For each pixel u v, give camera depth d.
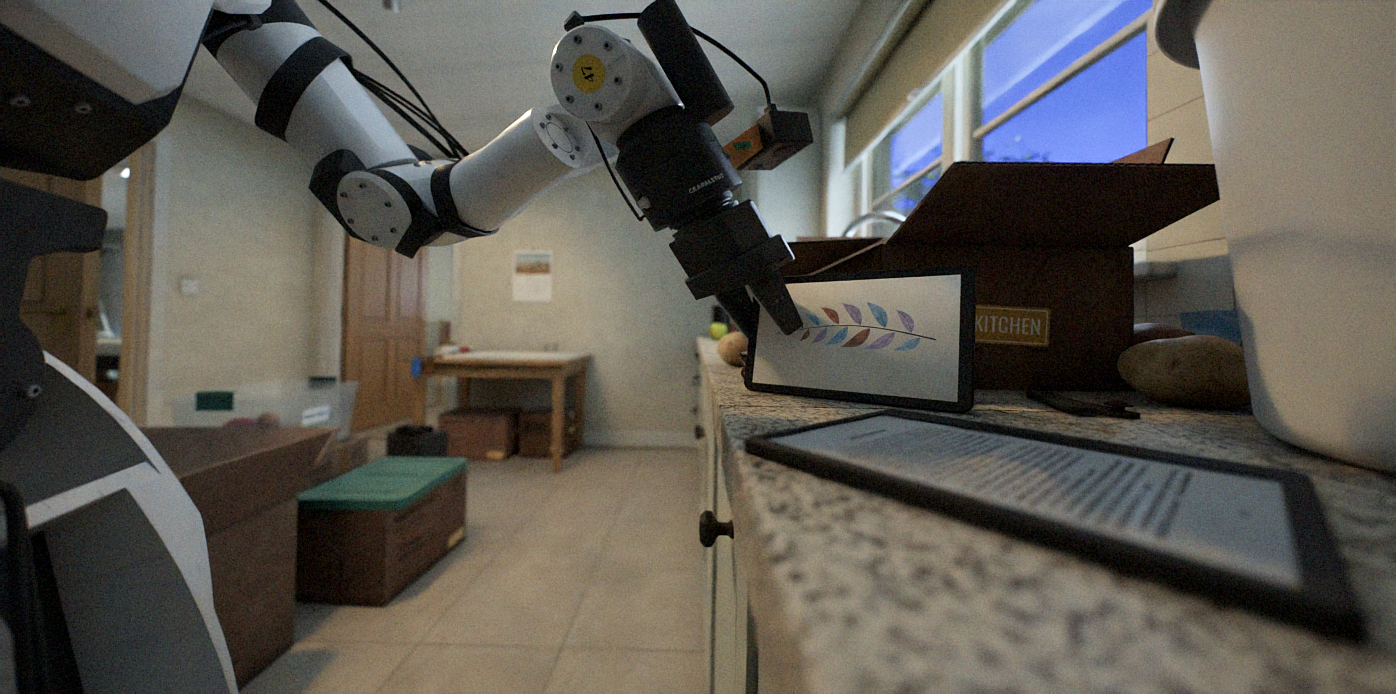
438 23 1.896
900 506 0.140
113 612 0.241
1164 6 0.246
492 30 1.936
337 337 3.421
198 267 2.607
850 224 1.058
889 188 2.116
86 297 1.460
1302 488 0.143
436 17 1.860
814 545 0.114
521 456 2.968
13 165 0.251
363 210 0.405
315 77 0.399
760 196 2.249
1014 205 0.370
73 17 0.195
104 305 6.284
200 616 0.255
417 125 0.491
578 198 3.355
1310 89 0.186
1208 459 0.176
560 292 3.346
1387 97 0.164
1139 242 0.792
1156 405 0.350
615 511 2.120
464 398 3.219
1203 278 0.544
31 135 0.218
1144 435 0.245
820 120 2.249
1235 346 0.335
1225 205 0.242
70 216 0.236
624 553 1.727
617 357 3.330
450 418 2.887
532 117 0.371
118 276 6.287
